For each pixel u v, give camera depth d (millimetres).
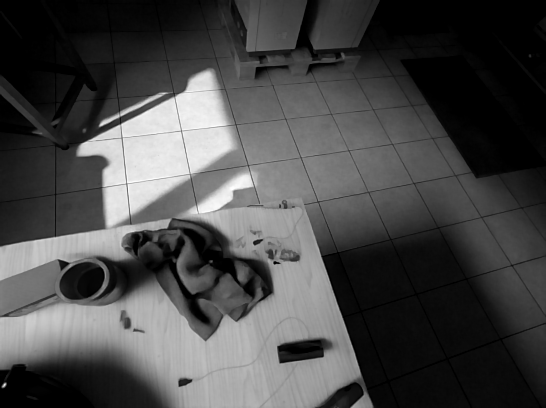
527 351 1328
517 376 1274
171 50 1817
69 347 467
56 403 391
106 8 1891
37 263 513
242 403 470
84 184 1348
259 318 530
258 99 1748
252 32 1536
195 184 1437
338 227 1454
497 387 1241
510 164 1831
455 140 1850
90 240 544
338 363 517
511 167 1823
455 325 1328
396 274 1392
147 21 1899
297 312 545
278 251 591
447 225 1562
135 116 1559
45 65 1448
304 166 1586
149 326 497
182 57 1805
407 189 1625
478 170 1768
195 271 524
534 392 1257
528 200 1727
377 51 2141
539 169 1856
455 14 2536
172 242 527
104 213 1304
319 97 1835
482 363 1273
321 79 1912
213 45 1896
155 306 512
